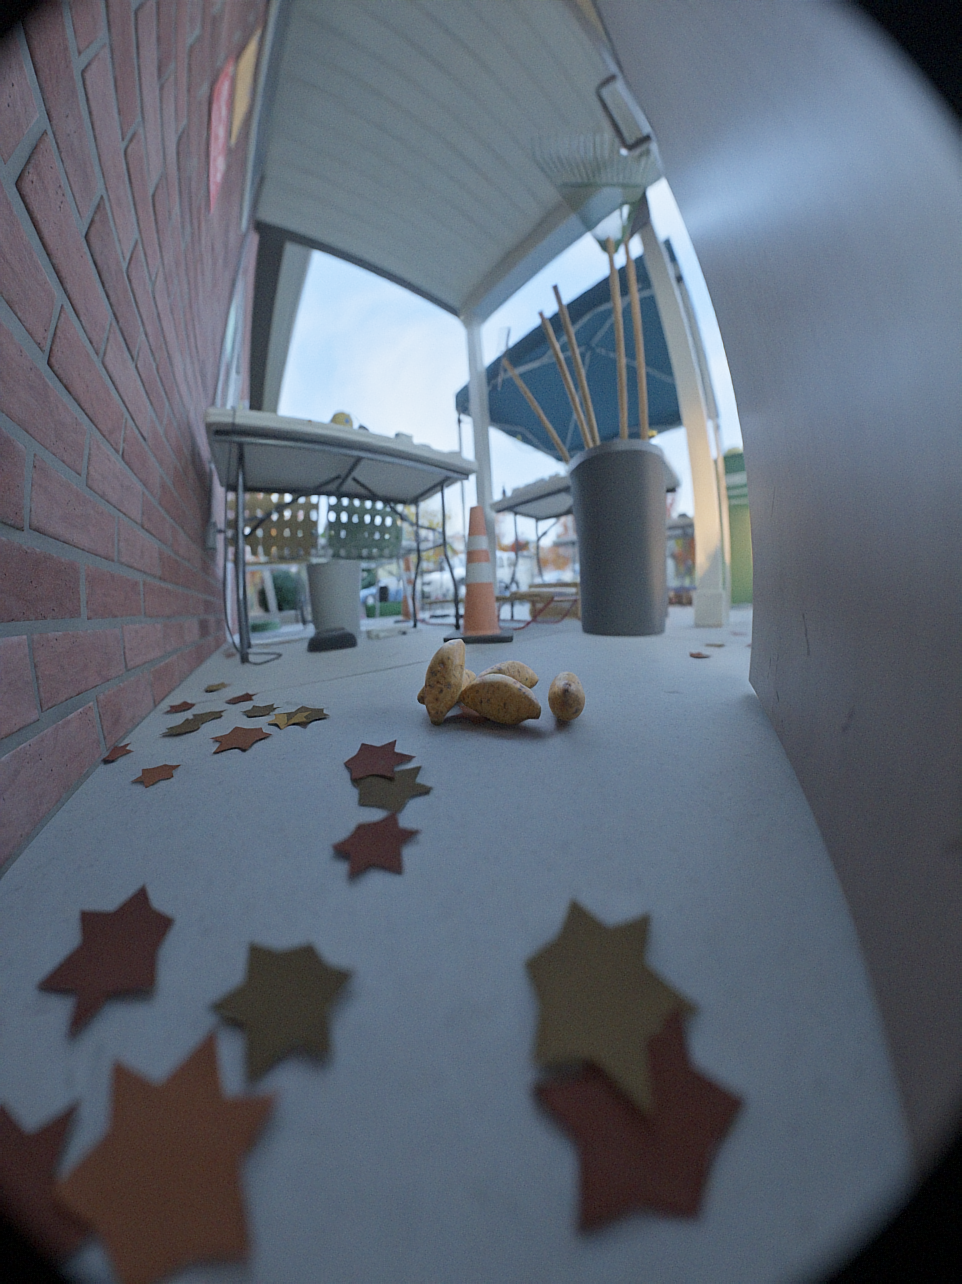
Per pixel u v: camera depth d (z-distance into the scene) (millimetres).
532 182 1067
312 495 1392
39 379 106
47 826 115
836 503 95
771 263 93
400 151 898
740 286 160
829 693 107
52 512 154
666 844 146
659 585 919
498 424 3092
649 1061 51
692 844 138
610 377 2645
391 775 257
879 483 56
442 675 379
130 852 129
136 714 333
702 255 248
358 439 1003
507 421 3189
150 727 336
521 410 3090
